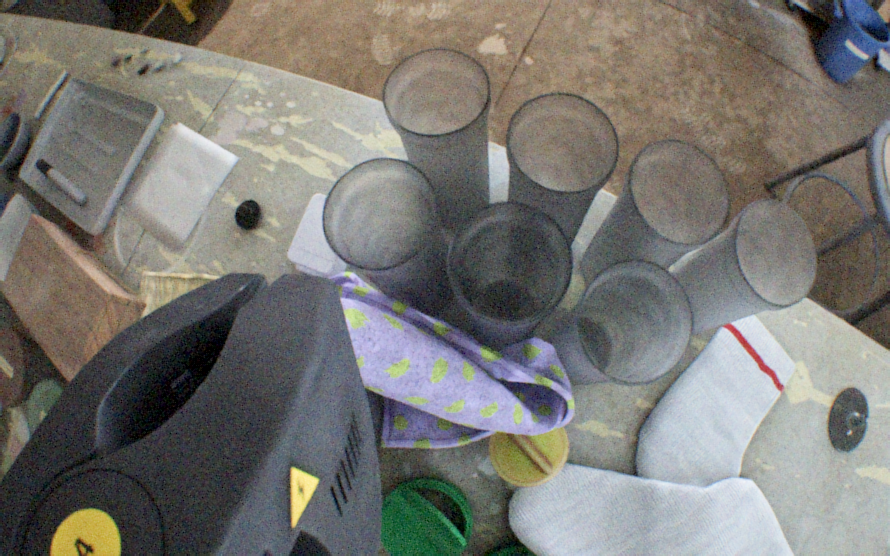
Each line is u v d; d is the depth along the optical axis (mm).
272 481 77
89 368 97
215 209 409
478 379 234
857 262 1170
